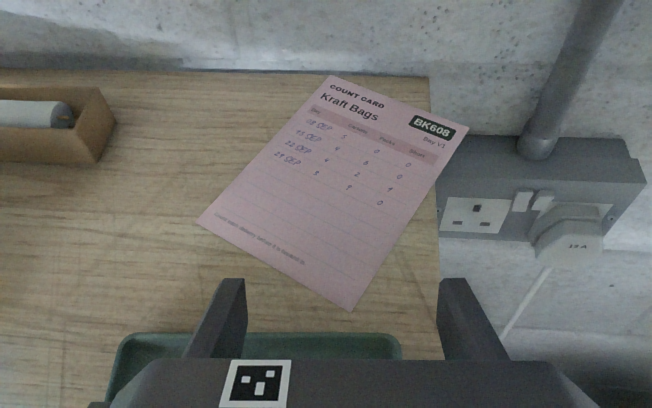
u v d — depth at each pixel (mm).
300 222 279
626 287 571
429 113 324
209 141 321
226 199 292
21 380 236
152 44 351
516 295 614
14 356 243
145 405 102
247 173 303
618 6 271
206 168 308
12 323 254
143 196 297
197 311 252
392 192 288
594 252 380
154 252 274
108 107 325
